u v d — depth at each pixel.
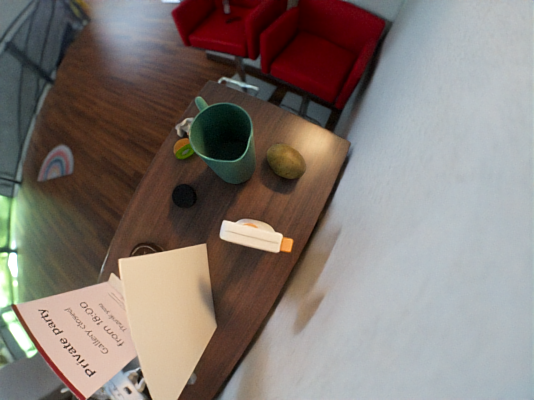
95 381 0.163
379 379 0.080
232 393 0.301
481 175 0.082
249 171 0.423
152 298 0.198
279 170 0.431
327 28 0.814
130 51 1.688
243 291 0.432
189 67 1.602
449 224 0.099
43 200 1.370
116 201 1.374
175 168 0.484
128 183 1.400
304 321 0.244
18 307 0.146
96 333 0.254
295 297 0.345
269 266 0.443
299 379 0.156
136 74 1.609
